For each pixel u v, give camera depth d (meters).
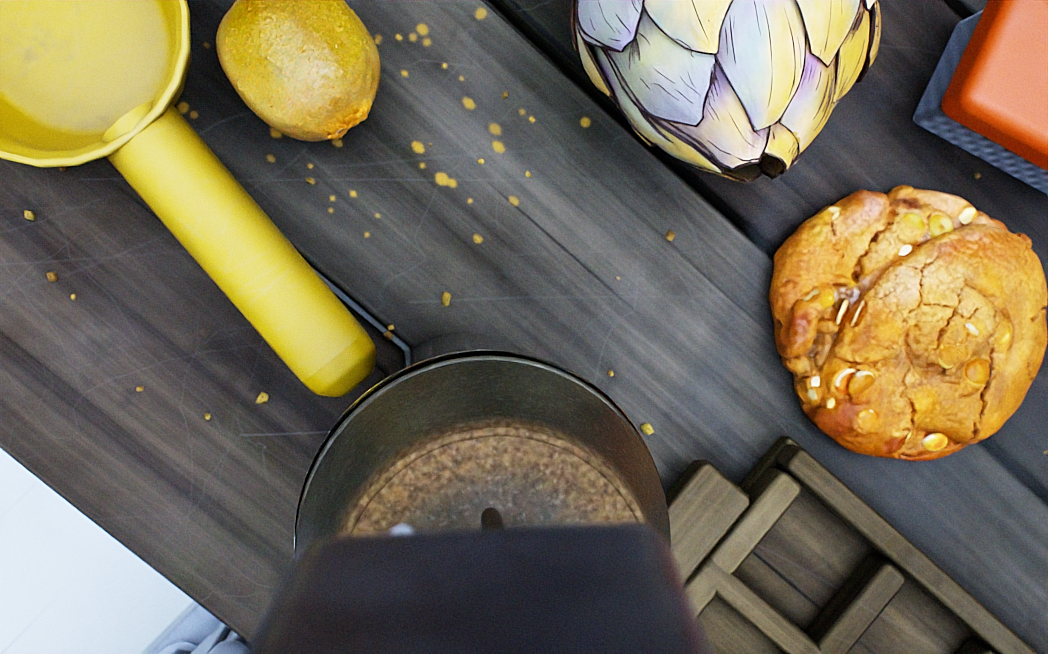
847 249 0.354
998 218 0.376
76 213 0.338
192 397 0.345
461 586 0.071
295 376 0.348
